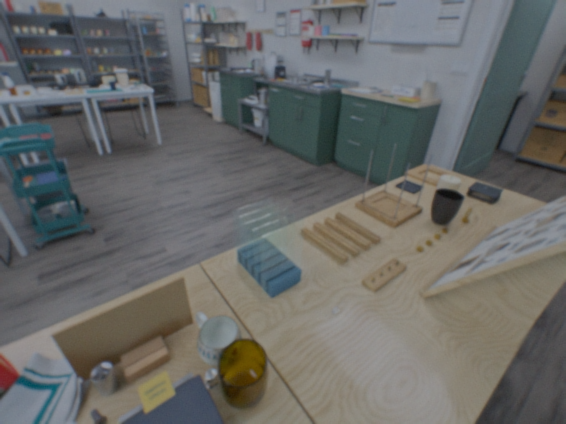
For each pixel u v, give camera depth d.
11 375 0.434
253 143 4.225
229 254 0.768
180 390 0.402
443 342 0.559
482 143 3.084
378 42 2.990
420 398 0.470
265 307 0.620
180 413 0.377
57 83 3.617
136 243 2.130
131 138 4.269
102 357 0.473
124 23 5.623
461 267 0.670
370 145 2.989
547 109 3.518
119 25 5.614
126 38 5.365
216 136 4.472
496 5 2.167
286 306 0.624
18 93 3.265
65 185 1.964
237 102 4.524
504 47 2.340
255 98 4.090
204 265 0.728
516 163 3.808
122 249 2.066
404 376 0.500
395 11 2.766
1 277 1.800
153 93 6.358
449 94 2.615
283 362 0.516
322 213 0.963
